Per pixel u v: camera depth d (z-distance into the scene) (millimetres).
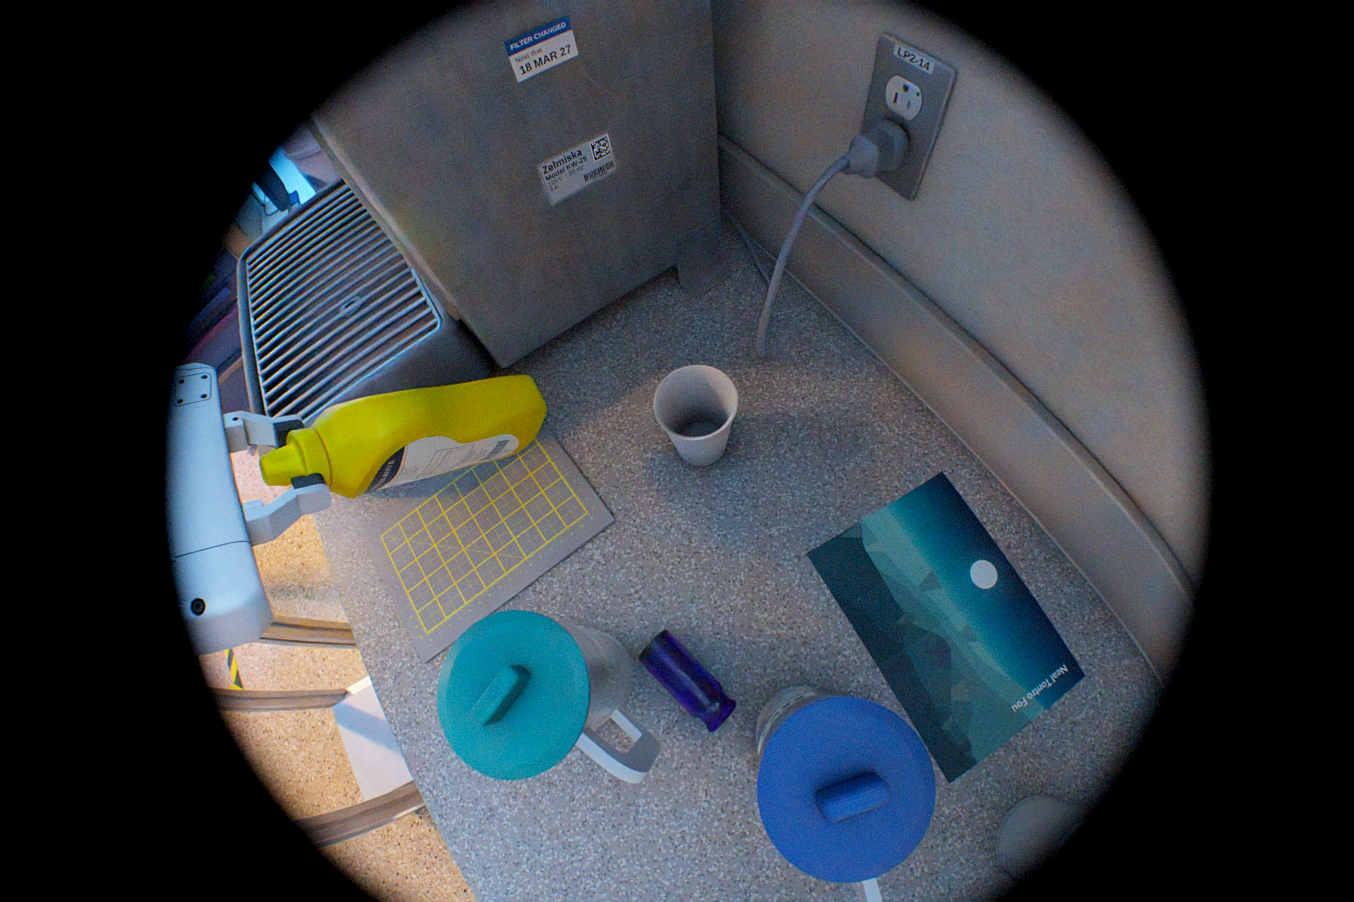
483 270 395
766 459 478
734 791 376
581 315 511
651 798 379
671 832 368
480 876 363
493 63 267
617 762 261
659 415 406
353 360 433
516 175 344
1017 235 301
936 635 404
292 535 1507
